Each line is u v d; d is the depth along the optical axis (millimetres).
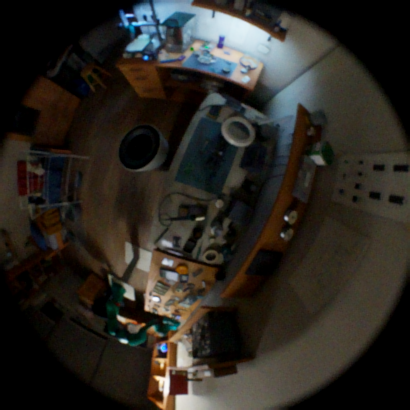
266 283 482
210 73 507
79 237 1502
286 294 335
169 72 650
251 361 210
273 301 375
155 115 1200
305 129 324
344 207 218
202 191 785
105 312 927
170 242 855
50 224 910
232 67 480
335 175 268
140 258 1686
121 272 1765
